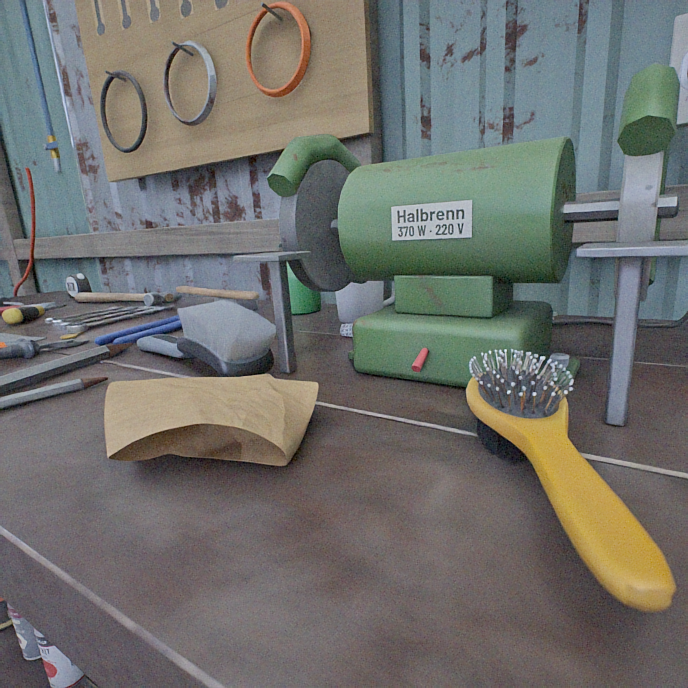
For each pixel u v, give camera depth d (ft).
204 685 0.528
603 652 0.528
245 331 1.544
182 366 1.785
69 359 1.816
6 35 4.607
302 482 0.922
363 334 1.485
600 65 2.054
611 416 1.063
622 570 0.502
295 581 0.664
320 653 0.550
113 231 4.443
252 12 2.724
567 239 1.376
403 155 2.691
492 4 2.222
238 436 1.102
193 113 3.189
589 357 1.588
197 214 3.789
